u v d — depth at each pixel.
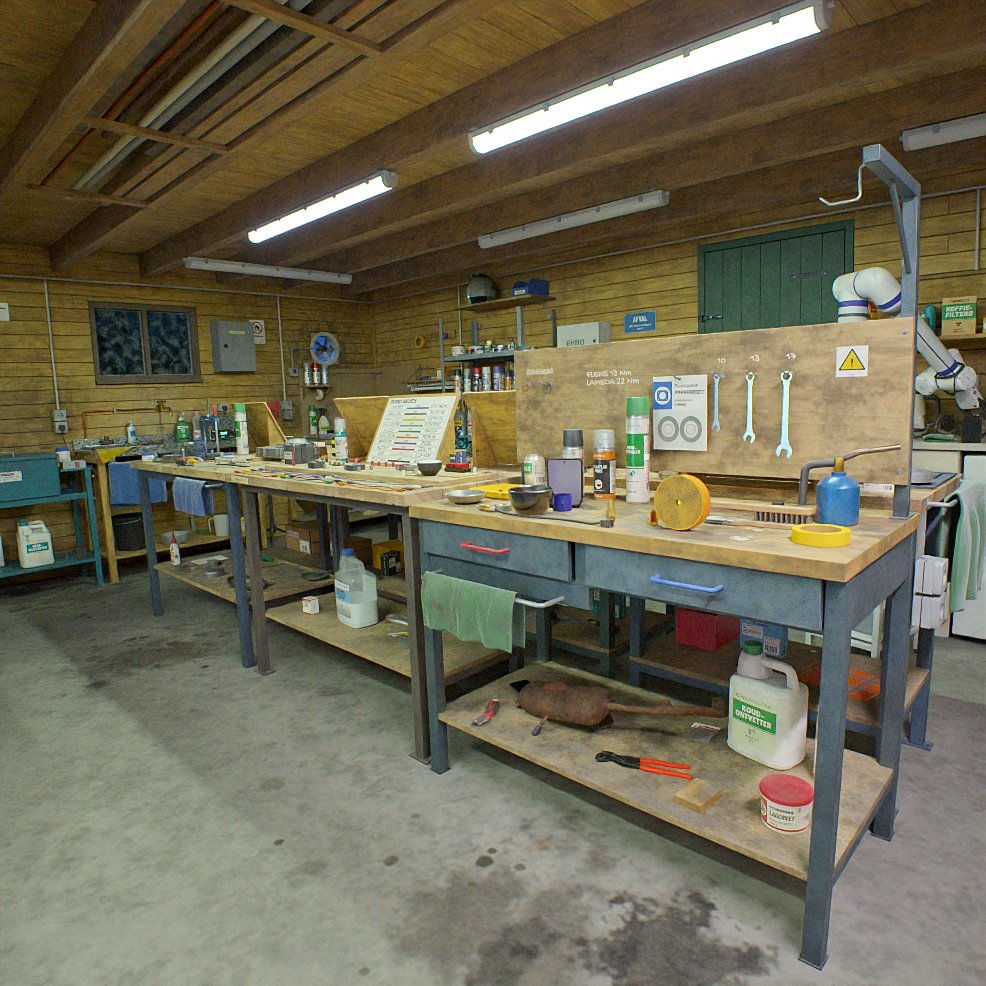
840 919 1.405
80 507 4.761
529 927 1.435
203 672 2.915
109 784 2.034
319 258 5.340
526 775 2.042
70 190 2.933
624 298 4.534
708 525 1.507
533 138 3.000
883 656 1.710
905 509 1.488
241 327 5.378
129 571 4.795
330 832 1.789
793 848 1.362
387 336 6.350
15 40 1.940
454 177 3.379
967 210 3.132
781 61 2.233
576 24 2.049
